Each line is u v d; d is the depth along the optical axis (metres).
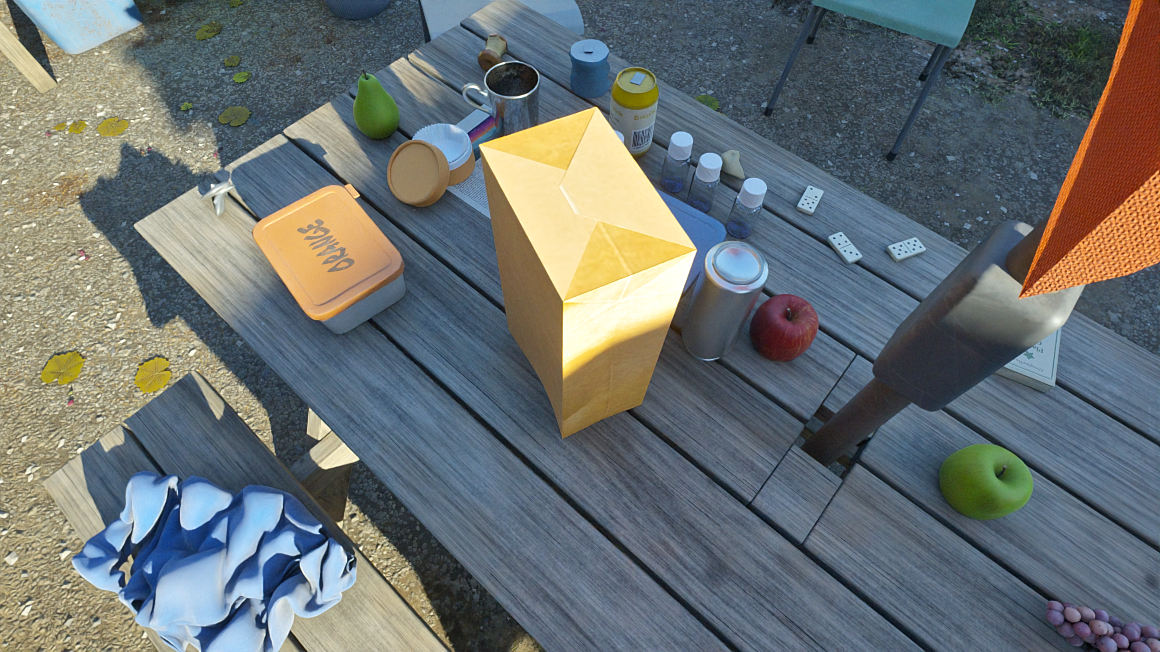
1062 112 2.065
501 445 0.665
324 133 0.909
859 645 0.569
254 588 0.811
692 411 0.688
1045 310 0.364
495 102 0.832
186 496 0.841
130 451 0.979
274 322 0.740
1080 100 2.095
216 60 2.146
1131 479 0.654
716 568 0.602
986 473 0.588
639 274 0.404
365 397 0.691
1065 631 0.550
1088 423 0.686
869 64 2.182
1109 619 0.565
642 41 2.233
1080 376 0.717
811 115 2.039
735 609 0.583
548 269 0.397
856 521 0.627
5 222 1.759
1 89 2.053
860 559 0.608
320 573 0.828
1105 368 0.723
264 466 0.969
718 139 0.914
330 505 1.207
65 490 0.946
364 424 0.674
